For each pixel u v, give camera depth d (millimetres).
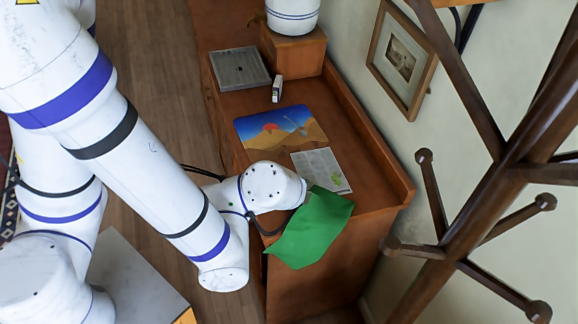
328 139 1405
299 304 1650
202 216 651
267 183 798
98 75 439
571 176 267
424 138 1134
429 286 633
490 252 966
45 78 396
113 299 984
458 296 1130
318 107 1519
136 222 2146
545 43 717
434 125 1077
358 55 1417
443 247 564
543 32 716
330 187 1259
